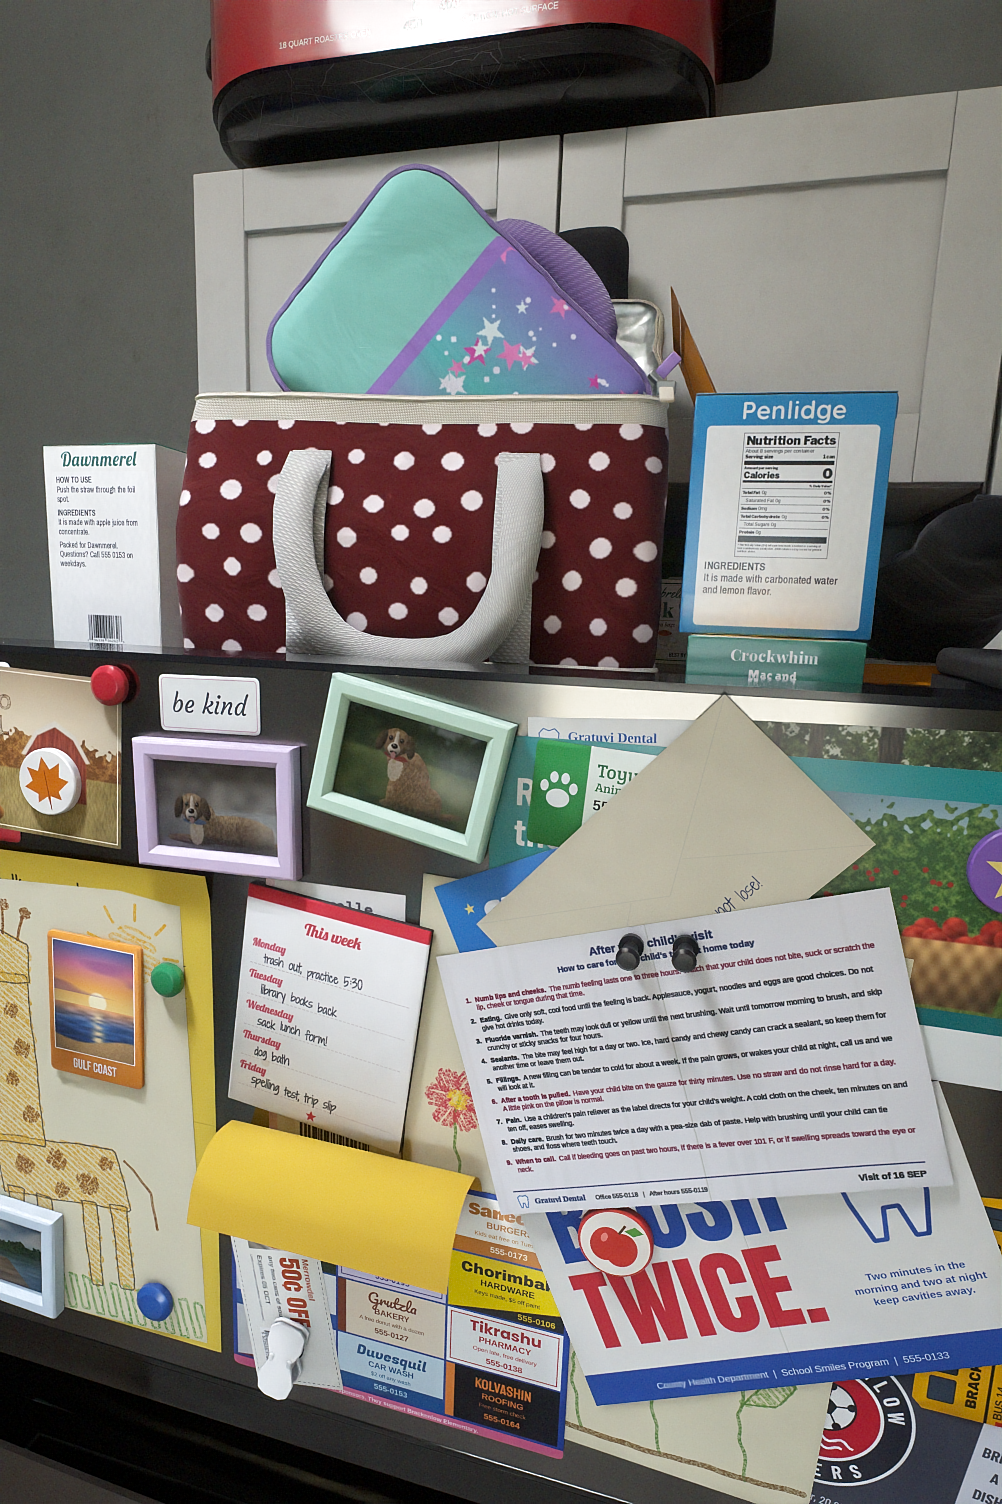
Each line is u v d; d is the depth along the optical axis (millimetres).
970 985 360
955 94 664
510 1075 420
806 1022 378
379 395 533
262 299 848
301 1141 440
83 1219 517
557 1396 446
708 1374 420
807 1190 388
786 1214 396
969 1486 396
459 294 539
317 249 825
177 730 444
